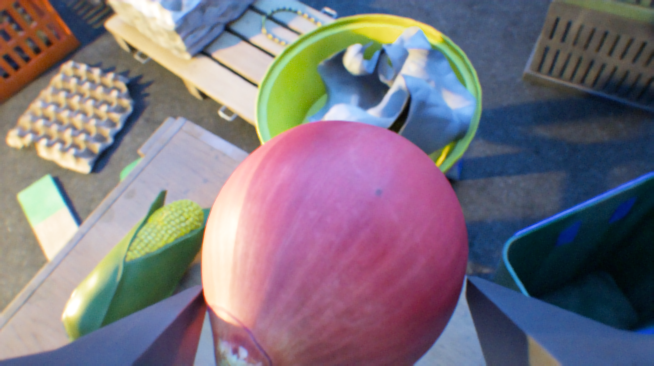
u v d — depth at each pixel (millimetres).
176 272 403
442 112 641
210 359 397
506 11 1354
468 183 1125
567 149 1136
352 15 1413
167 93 1356
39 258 1162
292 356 103
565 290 986
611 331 89
